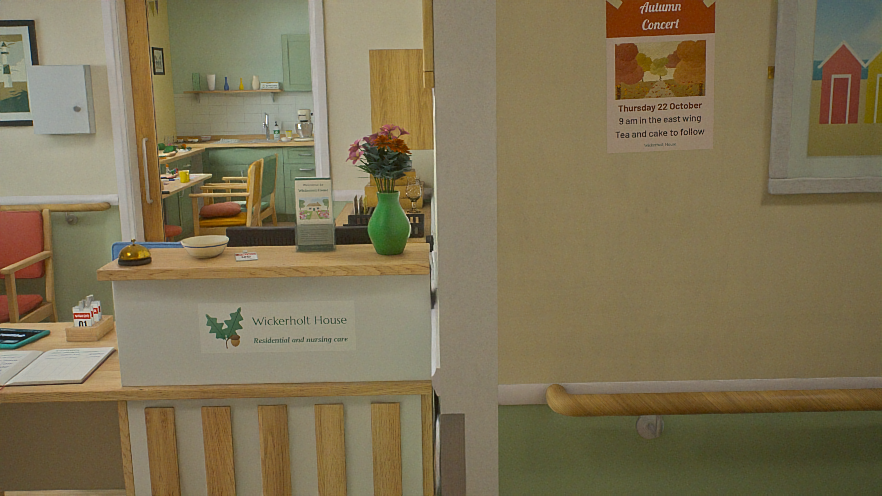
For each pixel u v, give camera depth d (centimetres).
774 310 177.5
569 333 178.1
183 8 978.2
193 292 231.2
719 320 177.8
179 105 998.1
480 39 166.8
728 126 170.3
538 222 173.6
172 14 979.3
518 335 178.1
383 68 343.9
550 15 166.0
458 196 172.5
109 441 268.9
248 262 229.6
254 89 982.5
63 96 456.6
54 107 457.7
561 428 182.0
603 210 173.3
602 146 170.8
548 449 182.9
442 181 171.9
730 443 183.0
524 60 167.5
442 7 165.6
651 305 177.1
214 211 703.4
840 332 178.6
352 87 466.0
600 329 178.0
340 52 462.4
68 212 477.4
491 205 172.9
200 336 233.5
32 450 269.3
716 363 179.6
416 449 240.3
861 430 182.7
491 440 182.4
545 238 174.2
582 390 179.9
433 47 170.3
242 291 231.3
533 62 167.6
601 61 167.7
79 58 461.8
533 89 168.6
